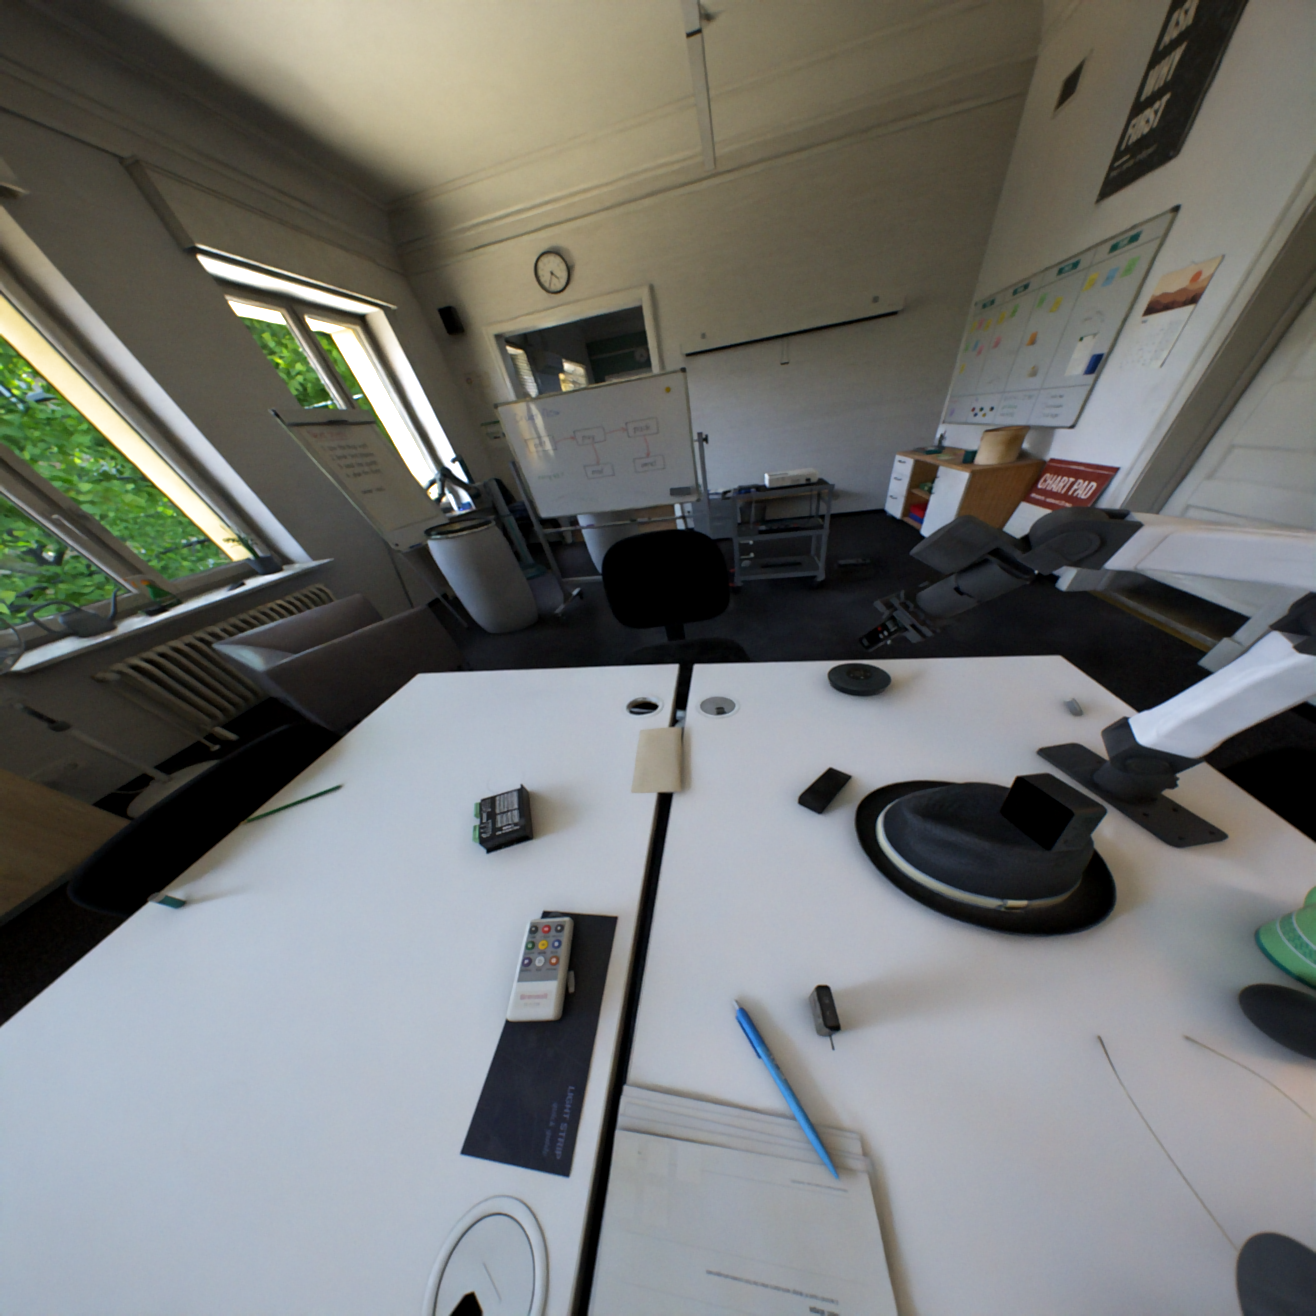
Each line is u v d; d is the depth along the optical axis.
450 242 3.468
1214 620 1.773
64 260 1.803
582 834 0.650
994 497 2.683
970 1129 0.344
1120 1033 0.381
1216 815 0.543
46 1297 0.332
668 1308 0.290
